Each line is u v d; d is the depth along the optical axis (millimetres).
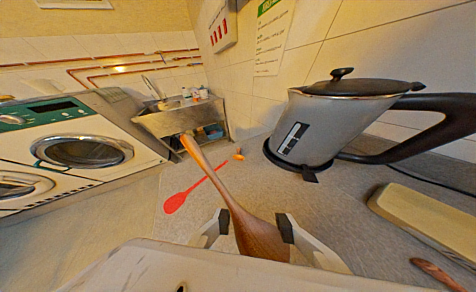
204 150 1538
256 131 735
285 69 346
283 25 289
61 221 930
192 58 1044
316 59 263
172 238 164
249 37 418
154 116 859
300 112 155
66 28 693
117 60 881
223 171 262
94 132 669
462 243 123
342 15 199
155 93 1164
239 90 685
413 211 152
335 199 180
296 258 131
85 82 898
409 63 164
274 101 455
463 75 137
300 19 256
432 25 140
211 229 79
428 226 138
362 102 108
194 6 710
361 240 137
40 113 512
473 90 136
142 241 64
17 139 549
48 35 686
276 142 230
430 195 167
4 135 520
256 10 343
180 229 172
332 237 142
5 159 589
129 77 986
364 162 174
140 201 993
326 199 181
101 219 900
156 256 54
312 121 146
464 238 126
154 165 1131
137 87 1063
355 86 112
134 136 820
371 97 103
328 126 138
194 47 1016
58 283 622
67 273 652
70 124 592
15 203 805
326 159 191
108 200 1047
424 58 153
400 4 151
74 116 571
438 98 97
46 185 765
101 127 665
